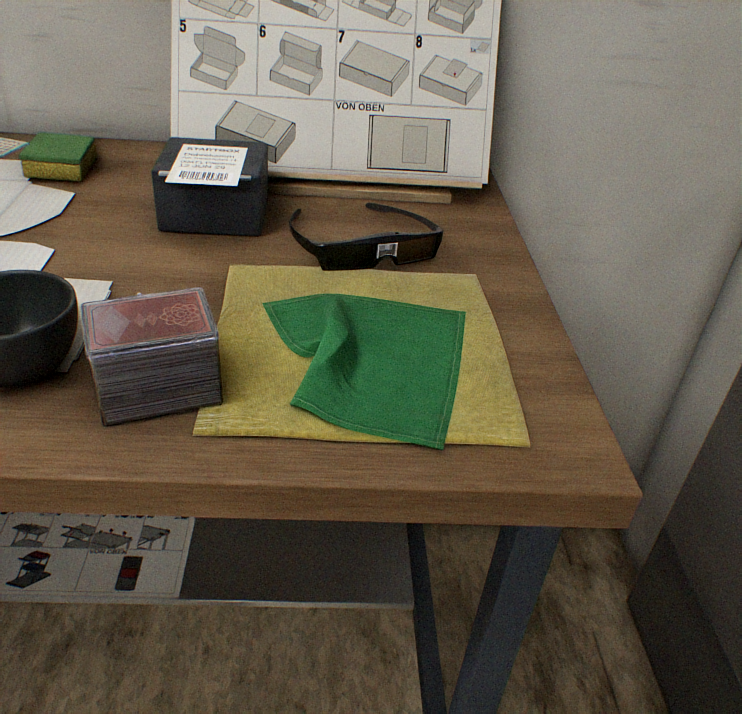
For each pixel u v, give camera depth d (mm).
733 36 995
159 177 777
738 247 1197
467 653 782
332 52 909
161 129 1054
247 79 909
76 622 1345
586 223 1163
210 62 903
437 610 1420
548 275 1220
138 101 1029
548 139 1077
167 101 1030
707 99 1047
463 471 538
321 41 907
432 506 533
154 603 1158
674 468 1382
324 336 612
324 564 1230
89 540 1237
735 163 1107
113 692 1242
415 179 926
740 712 1057
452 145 935
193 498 521
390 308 712
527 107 1047
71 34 973
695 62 1015
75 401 572
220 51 902
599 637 1395
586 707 1279
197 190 787
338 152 929
